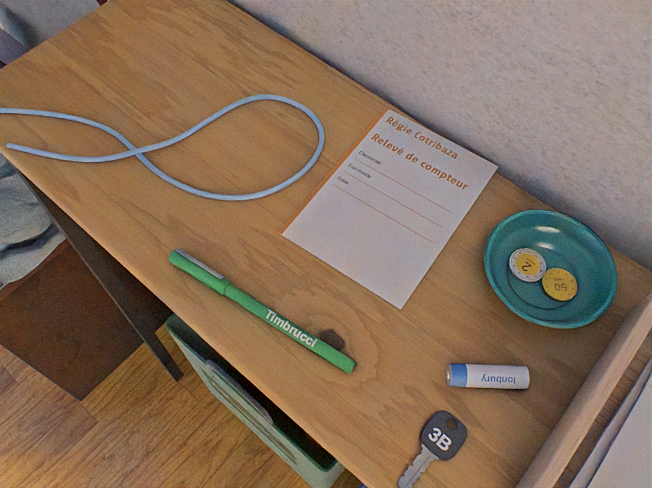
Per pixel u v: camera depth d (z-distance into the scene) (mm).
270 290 400
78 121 468
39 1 948
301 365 375
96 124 464
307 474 942
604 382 332
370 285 402
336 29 492
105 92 486
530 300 395
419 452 350
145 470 1088
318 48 527
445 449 347
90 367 1097
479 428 357
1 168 753
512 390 369
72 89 487
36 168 447
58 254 834
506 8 366
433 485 341
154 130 467
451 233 424
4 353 1193
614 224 428
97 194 436
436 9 404
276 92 489
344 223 426
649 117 349
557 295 394
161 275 404
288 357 377
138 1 543
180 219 427
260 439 1120
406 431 356
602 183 409
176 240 418
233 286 392
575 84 369
